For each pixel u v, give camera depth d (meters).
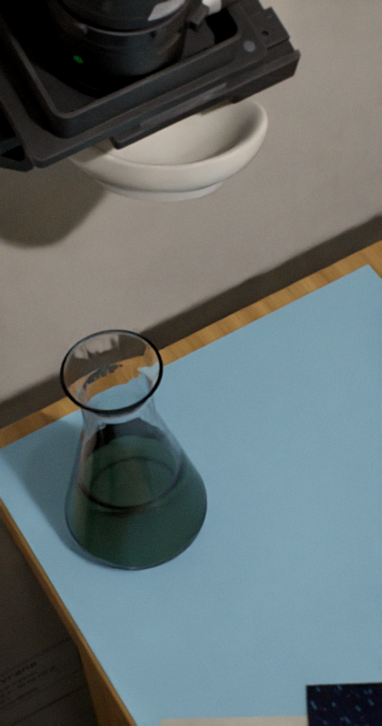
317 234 0.980
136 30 0.597
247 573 0.712
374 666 0.680
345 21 0.866
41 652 1.142
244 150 0.680
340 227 0.987
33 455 0.759
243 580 0.710
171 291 0.944
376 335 0.787
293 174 0.930
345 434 0.753
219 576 0.712
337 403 0.764
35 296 0.886
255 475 0.743
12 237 0.846
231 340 0.792
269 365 0.781
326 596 0.702
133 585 0.712
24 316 0.893
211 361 0.785
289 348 0.786
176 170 0.682
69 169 0.834
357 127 0.931
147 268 0.919
